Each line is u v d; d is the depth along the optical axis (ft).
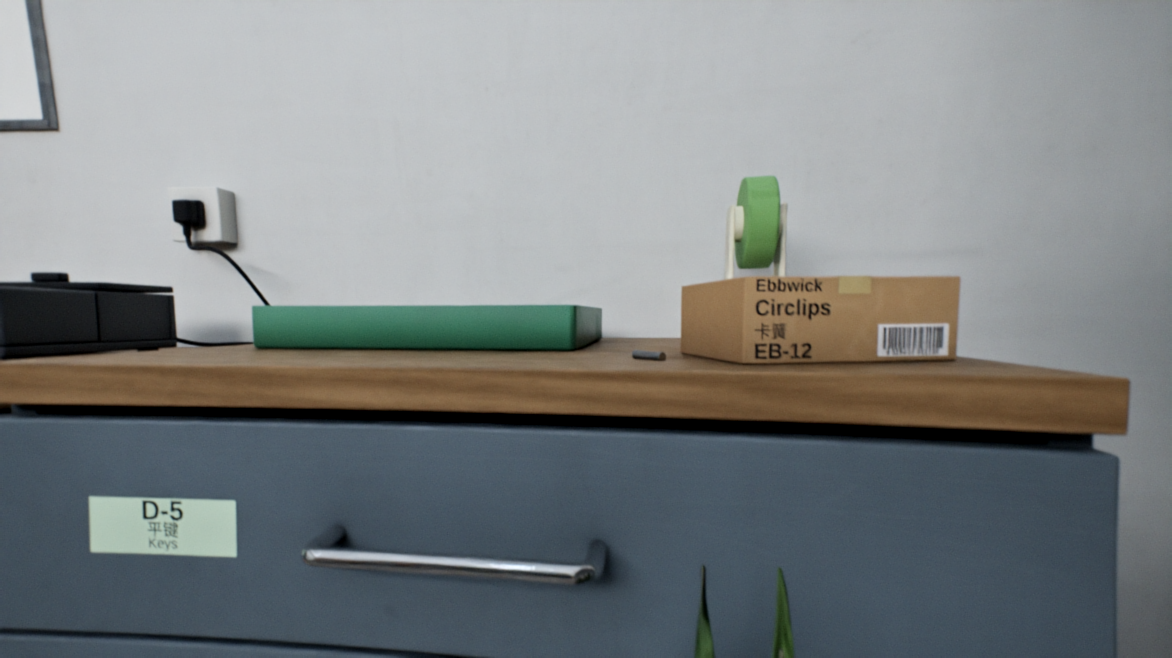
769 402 1.008
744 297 1.134
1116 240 2.257
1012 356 2.342
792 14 2.395
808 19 2.386
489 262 2.708
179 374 1.222
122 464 1.261
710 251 2.519
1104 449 2.315
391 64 2.723
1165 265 2.239
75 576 1.300
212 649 1.254
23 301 2.005
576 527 1.090
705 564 1.050
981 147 2.309
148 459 1.250
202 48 2.888
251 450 1.206
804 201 2.435
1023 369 1.047
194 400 1.220
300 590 1.208
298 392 1.177
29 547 1.315
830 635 1.020
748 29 2.428
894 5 2.329
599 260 2.611
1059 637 0.957
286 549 1.208
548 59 2.587
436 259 2.756
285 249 2.896
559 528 1.097
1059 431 0.934
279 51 2.818
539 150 2.625
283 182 2.869
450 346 1.665
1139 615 2.341
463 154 2.692
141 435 1.248
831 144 2.401
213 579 1.243
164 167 2.977
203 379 1.213
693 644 1.065
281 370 1.180
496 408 1.102
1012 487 0.951
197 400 1.219
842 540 1.003
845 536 1.002
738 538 1.036
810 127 2.411
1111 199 2.251
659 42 2.496
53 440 1.286
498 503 1.116
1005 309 2.334
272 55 2.826
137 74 2.961
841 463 0.994
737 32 2.437
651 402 1.046
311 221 2.859
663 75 2.502
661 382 1.040
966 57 2.298
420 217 2.754
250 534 1.220
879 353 1.198
